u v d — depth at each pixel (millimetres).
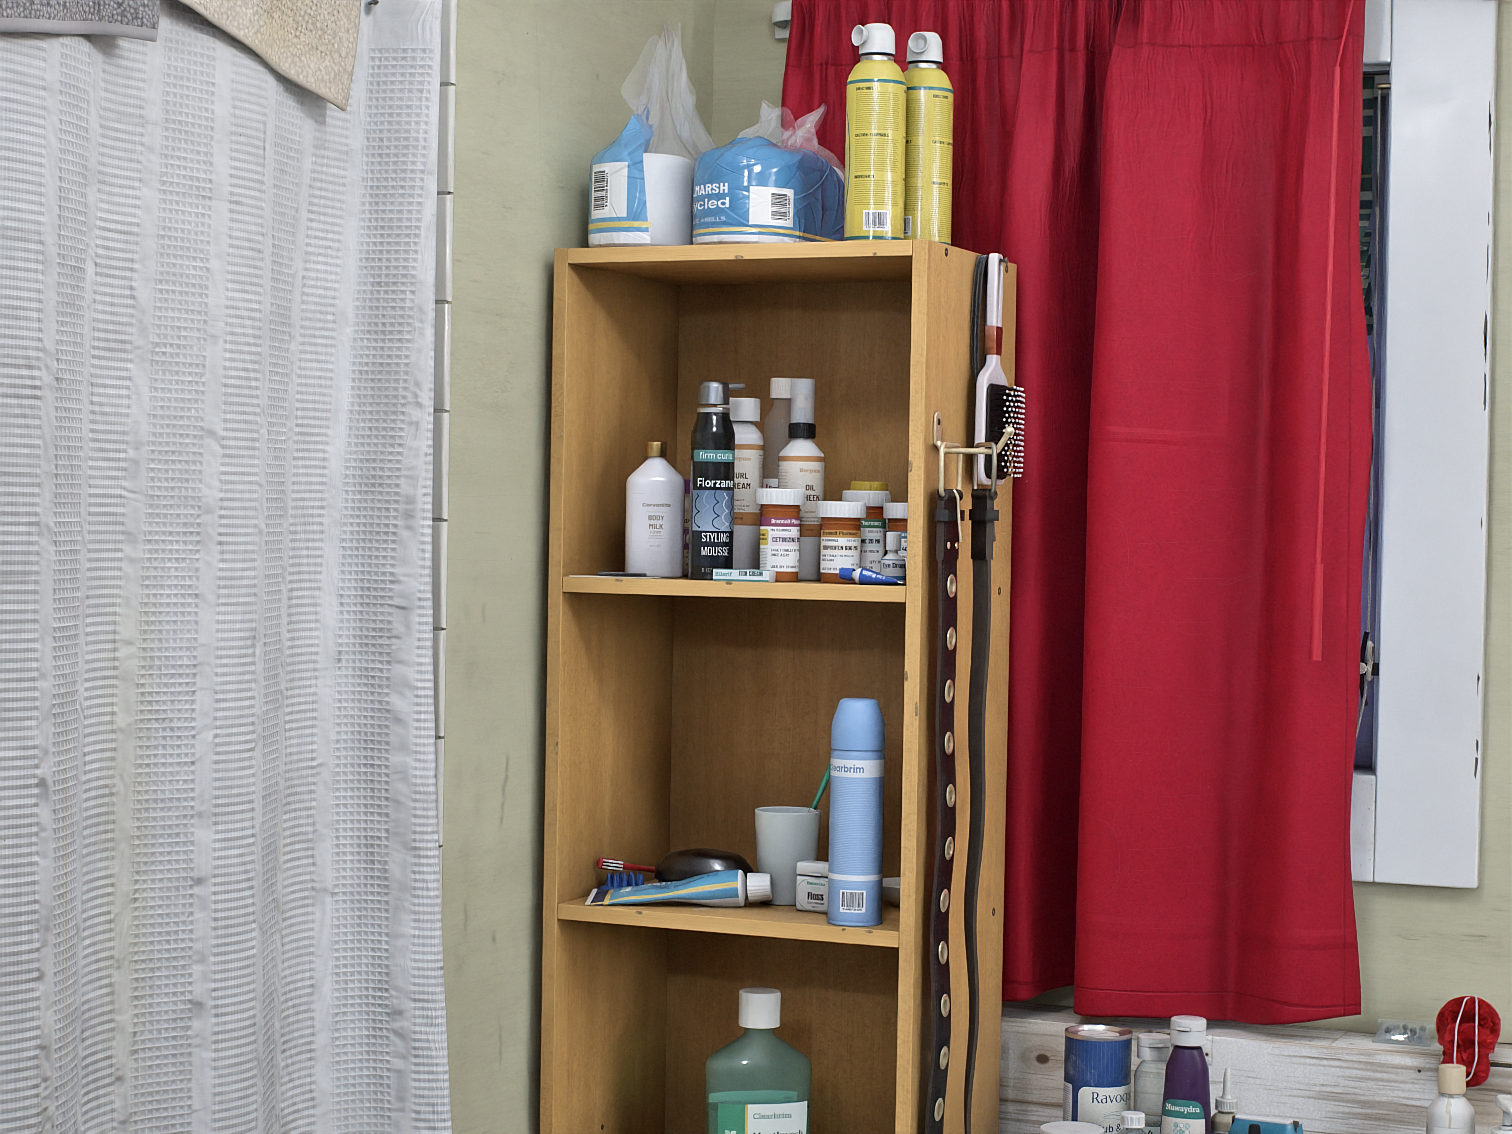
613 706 3036
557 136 2962
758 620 3125
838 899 2806
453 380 2775
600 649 3004
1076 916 3020
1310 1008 2937
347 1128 2710
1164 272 2988
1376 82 3016
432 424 2708
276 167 2566
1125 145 2994
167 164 2420
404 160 2697
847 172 2823
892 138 2808
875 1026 3073
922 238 2848
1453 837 2953
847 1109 3087
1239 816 3003
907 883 2765
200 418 2460
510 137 2869
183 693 2453
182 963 2456
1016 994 3043
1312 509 2931
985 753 2947
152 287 2412
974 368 2876
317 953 2692
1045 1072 3056
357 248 2709
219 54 2468
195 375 2455
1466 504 2944
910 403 2759
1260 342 2999
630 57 3115
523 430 2910
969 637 2891
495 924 2880
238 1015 2503
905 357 3051
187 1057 2460
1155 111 2999
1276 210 2987
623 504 3046
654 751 3132
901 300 3053
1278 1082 2950
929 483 2771
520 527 2909
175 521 2442
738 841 3138
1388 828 2981
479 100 2808
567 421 2922
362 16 2700
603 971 3029
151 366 2415
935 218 2850
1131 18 3022
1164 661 2984
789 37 3177
